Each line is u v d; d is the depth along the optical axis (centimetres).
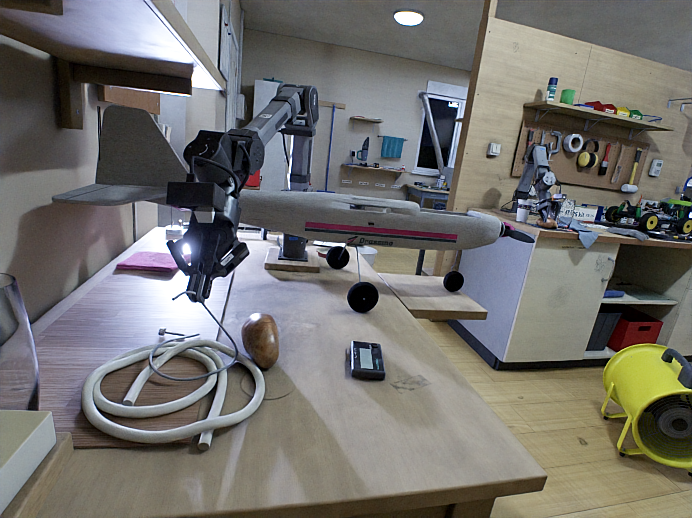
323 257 110.6
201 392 44.1
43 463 20.5
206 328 61.1
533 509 125.1
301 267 95.3
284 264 94.5
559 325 205.5
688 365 143.8
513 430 164.2
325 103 506.3
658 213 233.7
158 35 37.3
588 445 159.3
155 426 39.3
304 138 90.2
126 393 43.6
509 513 122.7
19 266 54.1
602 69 238.6
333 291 85.2
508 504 126.2
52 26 37.3
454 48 440.8
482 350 225.1
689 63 371.4
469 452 41.6
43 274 60.6
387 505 35.3
